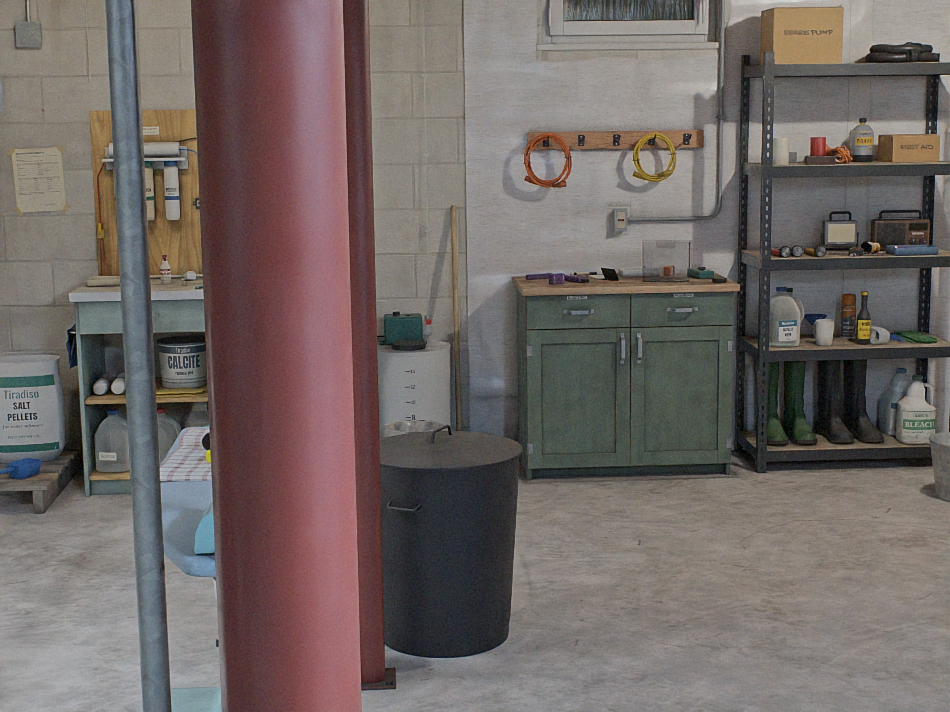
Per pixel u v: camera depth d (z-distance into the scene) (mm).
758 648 4517
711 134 6807
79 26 6550
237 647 902
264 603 889
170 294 6207
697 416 6545
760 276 6496
